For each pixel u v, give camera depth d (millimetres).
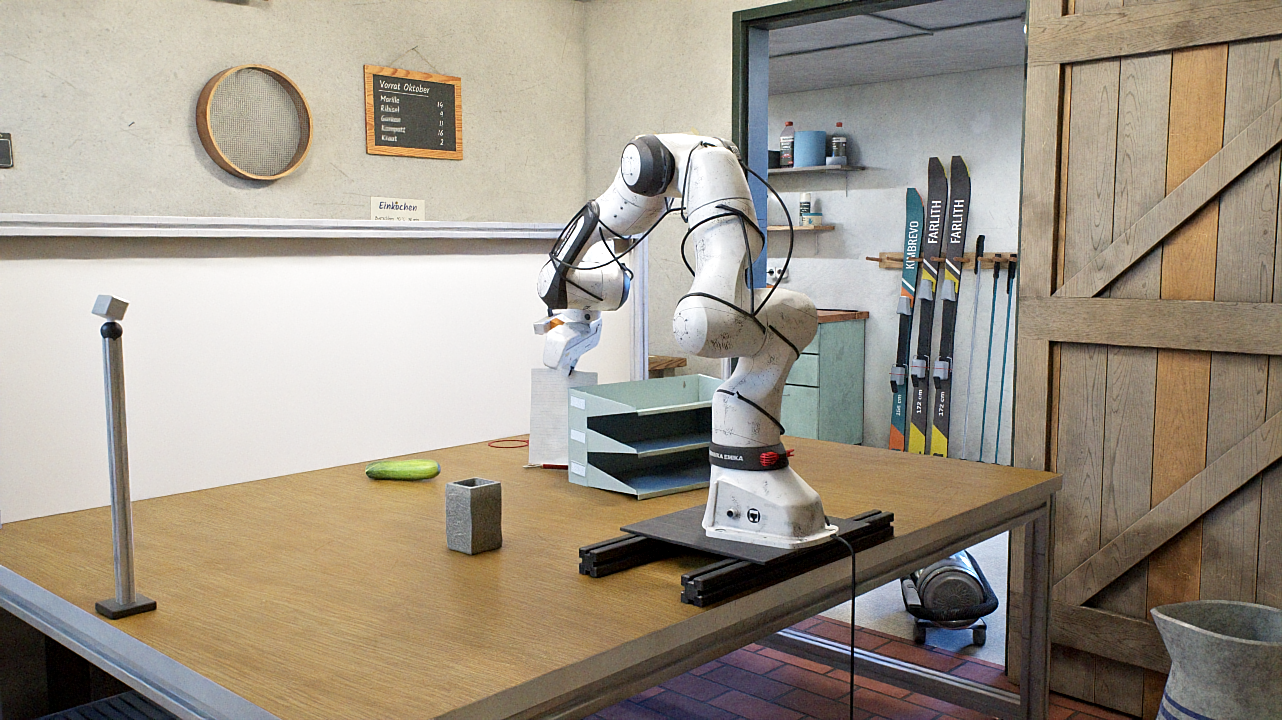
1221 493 2683
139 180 3047
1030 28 2949
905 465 2519
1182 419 2762
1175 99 2718
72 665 2886
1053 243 2952
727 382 1776
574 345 2328
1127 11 2760
